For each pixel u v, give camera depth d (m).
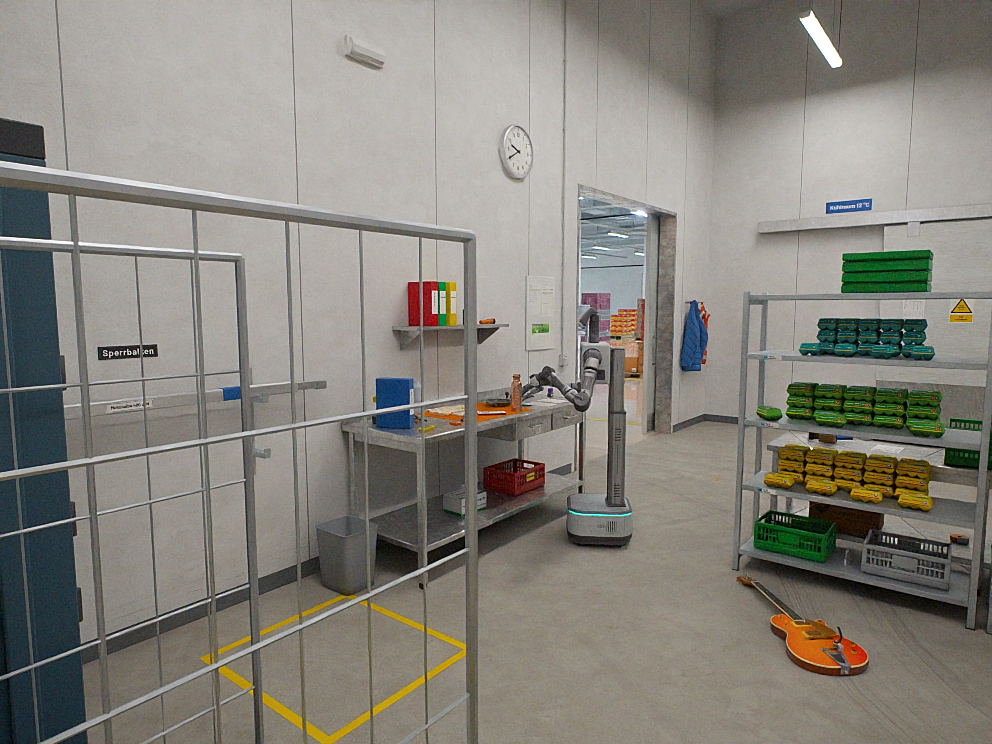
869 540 3.669
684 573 3.852
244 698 2.624
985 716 2.504
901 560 3.406
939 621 3.261
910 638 3.094
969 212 6.884
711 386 8.957
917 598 3.519
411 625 3.223
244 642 3.061
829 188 7.835
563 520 4.813
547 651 2.980
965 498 5.356
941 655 2.943
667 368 8.041
